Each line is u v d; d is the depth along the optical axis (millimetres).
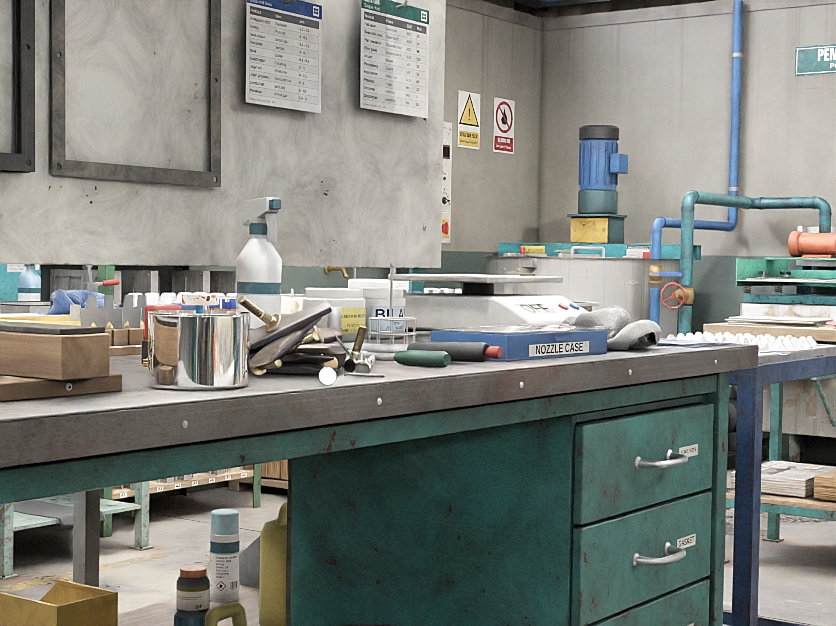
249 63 2302
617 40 7882
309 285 6552
